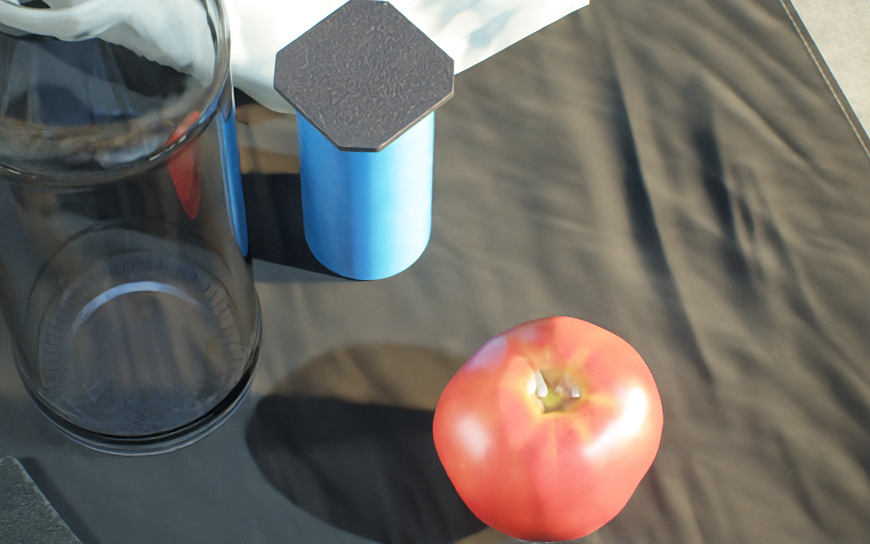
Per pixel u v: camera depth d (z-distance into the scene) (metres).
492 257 0.698
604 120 0.724
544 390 0.618
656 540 0.652
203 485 0.659
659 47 0.739
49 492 0.657
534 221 0.705
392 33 0.634
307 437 0.667
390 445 0.666
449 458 0.620
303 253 0.698
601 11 0.746
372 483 0.660
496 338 0.633
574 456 0.606
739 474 0.662
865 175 0.715
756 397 0.675
